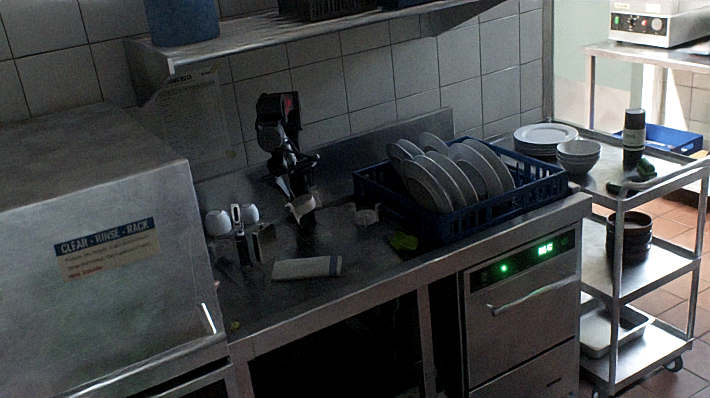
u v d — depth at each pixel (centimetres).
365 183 233.8
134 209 144.7
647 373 255.4
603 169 248.2
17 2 189.0
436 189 201.9
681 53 369.3
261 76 230.8
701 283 328.3
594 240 274.2
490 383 227.0
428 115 266.2
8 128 187.0
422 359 208.8
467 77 274.3
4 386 141.9
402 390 223.0
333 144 248.7
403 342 216.4
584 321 285.4
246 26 205.0
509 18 276.2
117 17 202.9
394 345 216.5
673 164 245.3
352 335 244.4
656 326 277.5
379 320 226.9
